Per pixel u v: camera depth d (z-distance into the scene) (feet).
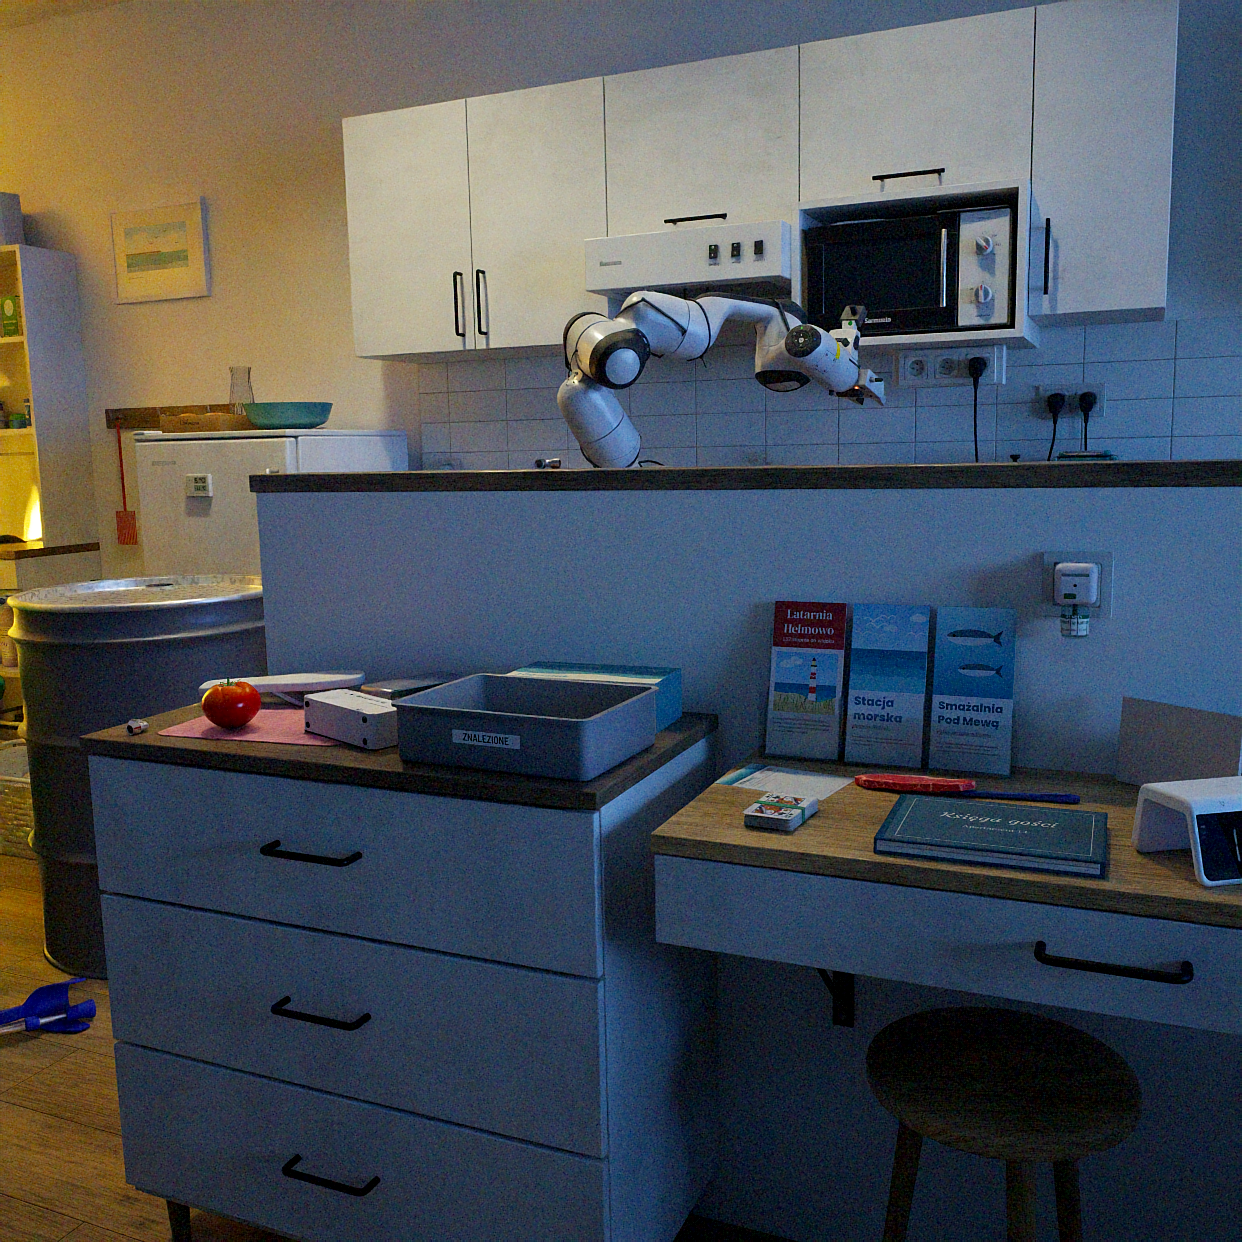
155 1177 5.625
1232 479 4.553
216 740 5.255
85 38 13.161
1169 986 3.620
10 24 13.443
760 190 9.266
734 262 8.961
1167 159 8.103
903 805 4.344
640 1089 4.886
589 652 5.800
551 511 5.776
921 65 8.659
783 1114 5.723
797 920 4.089
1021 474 4.863
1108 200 8.285
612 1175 4.651
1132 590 4.759
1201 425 9.187
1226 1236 4.962
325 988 5.024
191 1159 5.506
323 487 6.304
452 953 4.779
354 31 11.765
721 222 9.428
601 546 5.693
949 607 5.023
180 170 12.882
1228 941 3.533
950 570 5.040
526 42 11.040
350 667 6.406
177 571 11.030
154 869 5.339
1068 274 8.455
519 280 10.221
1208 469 4.582
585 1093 4.560
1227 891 3.605
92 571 14.064
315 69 12.010
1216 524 4.603
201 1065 5.395
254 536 10.600
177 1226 5.826
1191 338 9.132
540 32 10.970
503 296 10.305
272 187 12.424
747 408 10.646
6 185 13.951
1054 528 4.847
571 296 10.044
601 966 4.488
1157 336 9.225
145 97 12.937
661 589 5.597
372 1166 5.057
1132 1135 5.061
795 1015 5.624
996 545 4.949
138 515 13.834
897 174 8.719
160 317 13.284
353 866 4.869
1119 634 4.802
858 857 3.972
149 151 13.018
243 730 5.406
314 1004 5.062
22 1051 7.823
